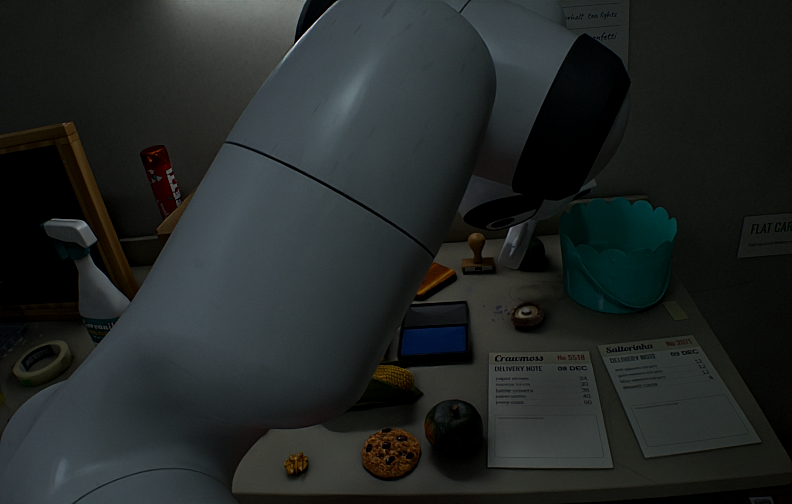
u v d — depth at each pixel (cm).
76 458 21.5
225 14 95.0
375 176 19.9
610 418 66.3
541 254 97.9
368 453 65.8
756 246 107.9
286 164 20.0
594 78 27.5
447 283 98.2
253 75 100.3
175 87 102.6
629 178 103.7
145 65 100.8
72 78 103.2
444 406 66.0
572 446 63.2
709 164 100.6
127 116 106.4
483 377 76.4
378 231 20.2
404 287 22.0
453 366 79.4
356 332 20.7
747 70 91.0
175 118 105.9
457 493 60.3
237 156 20.7
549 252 103.6
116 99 104.8
